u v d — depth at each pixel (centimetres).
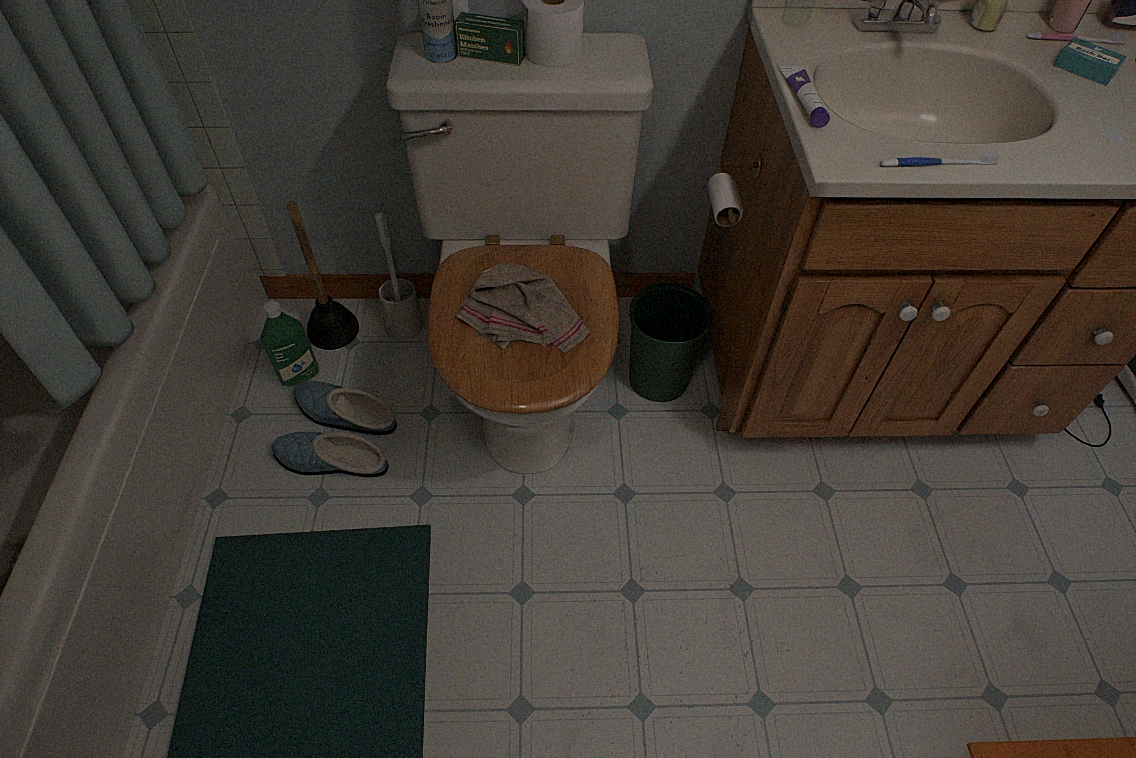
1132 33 142.7
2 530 153.6
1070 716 142.3
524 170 150.3
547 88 135.3
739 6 147.0
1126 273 129.9
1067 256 126.4
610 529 165.3
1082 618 154.4
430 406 184.9
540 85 135.5
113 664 131.6
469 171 150.2
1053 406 161.5
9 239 108.1
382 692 141.7
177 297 155.3
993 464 177.4
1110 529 167.3
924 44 138.4
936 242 123.3
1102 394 191.1
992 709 143.0
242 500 167.9
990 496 172.0
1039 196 114.8
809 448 179.3
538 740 138.4
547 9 132.1
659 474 174.1
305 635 148.6
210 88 156.9
